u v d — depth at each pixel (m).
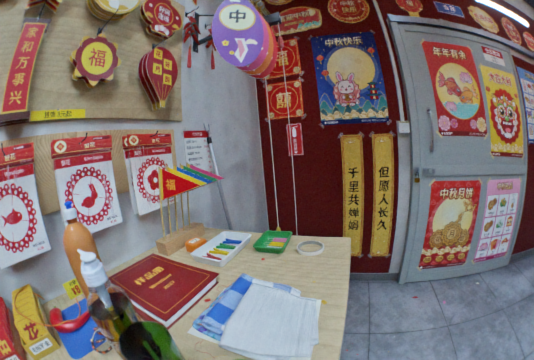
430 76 1.046
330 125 1.462
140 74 0.595
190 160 0.931
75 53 0.314
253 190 1.563
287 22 1.401
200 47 0.947
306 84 1.466
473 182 1.034
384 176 1.374
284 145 1.622
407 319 0.972
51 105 0.308
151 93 0.633
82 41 0.321
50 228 0.325
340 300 0.376
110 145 0.479
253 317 0.314
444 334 0.693
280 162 1.660
